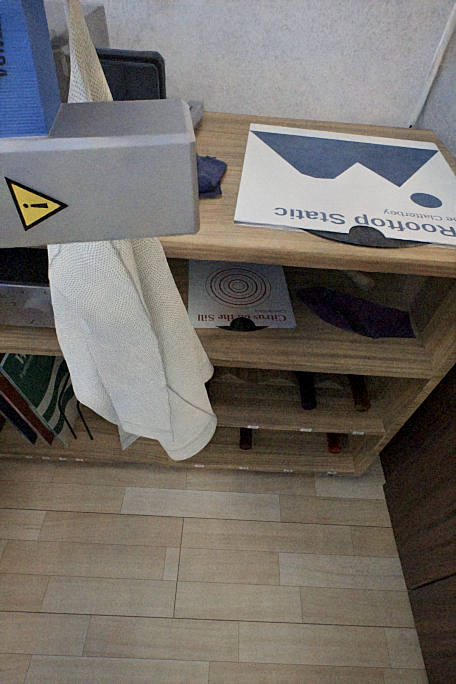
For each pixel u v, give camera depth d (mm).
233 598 818
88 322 272
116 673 727
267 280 724
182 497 950
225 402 796
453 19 587
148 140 81
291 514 940
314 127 669
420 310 669
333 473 930
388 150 608
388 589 848
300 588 838
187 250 431
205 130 629
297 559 875
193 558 863
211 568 852
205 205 473
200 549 876
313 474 1010
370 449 843
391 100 682
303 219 455
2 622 766
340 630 794
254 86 672
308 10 593
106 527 894
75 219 91
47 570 830
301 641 777
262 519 928
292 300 701
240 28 612
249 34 617
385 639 789
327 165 557
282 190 499
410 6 586
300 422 776
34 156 80
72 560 845
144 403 369
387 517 950
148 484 965
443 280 606
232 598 818
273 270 745
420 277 677
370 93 675
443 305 601
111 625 775
